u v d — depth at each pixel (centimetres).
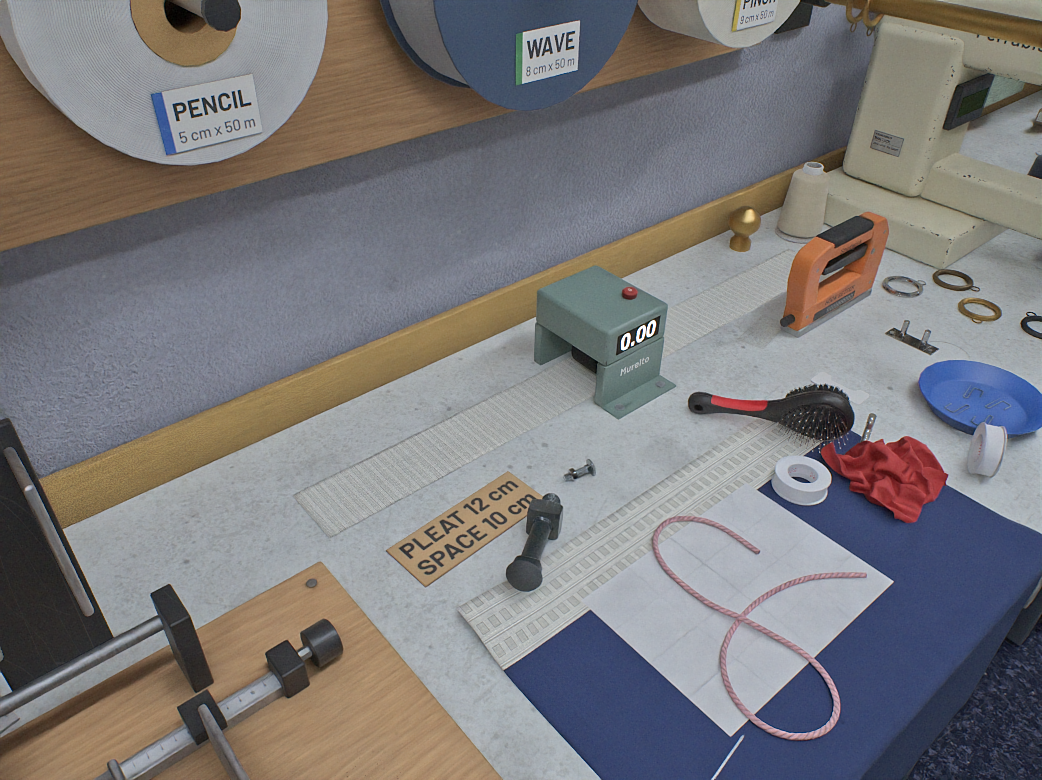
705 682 67.5
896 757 73.5
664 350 105.6
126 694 64.3
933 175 127.1
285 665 63.1
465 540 79.4
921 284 118.9
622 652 69.8
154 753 59.2
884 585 75.7
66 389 76.2
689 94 114.1
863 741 63.3
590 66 80.3
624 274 120.1
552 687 67.0
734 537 79.8
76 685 66.8
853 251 108.5
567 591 74.8
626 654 69.6
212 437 86.5
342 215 86.7
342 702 63.9
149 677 65.5
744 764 62.1
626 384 97.1
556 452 89.9
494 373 101.4
